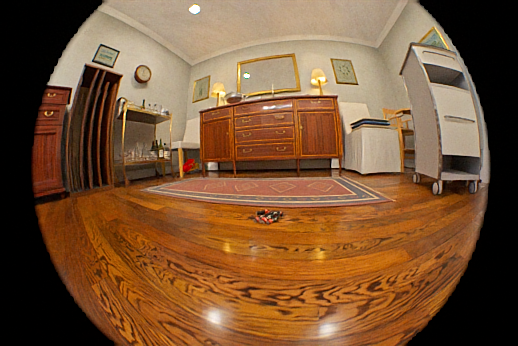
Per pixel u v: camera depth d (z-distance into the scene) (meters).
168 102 1.890
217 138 1.705
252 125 1.584
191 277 0.179
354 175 1.175
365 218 0.351
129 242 0.227
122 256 0.167
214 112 1.690
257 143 1.590
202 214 0.485
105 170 0.749
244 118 1.600
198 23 1.221
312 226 0.369
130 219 0.354
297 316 0.107
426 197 0.334
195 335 0.067
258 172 1.842
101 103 0.583
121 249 0.187
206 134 1.741
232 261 0.239
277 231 0.361
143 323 0.050
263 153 1.584
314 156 1.450
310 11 1.062
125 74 0.960
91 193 0.537
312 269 0.201
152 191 0.798
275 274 0.200
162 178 1.516
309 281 0.172
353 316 0.079
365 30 1.088
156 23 0.881
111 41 0.481
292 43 1.774
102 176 0.803
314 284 0.163
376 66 1.439
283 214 0.464
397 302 0.059
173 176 1.615
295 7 1.029
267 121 1.538
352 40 1.446
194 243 0.293
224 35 1.642
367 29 1.043
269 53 1.896
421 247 0.128
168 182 1.212
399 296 0.067
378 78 1.474
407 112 0.939
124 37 0.638
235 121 1.630
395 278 0.105
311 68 1.769
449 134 0.210
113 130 0.971
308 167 1.934
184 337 0.058
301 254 0.251
